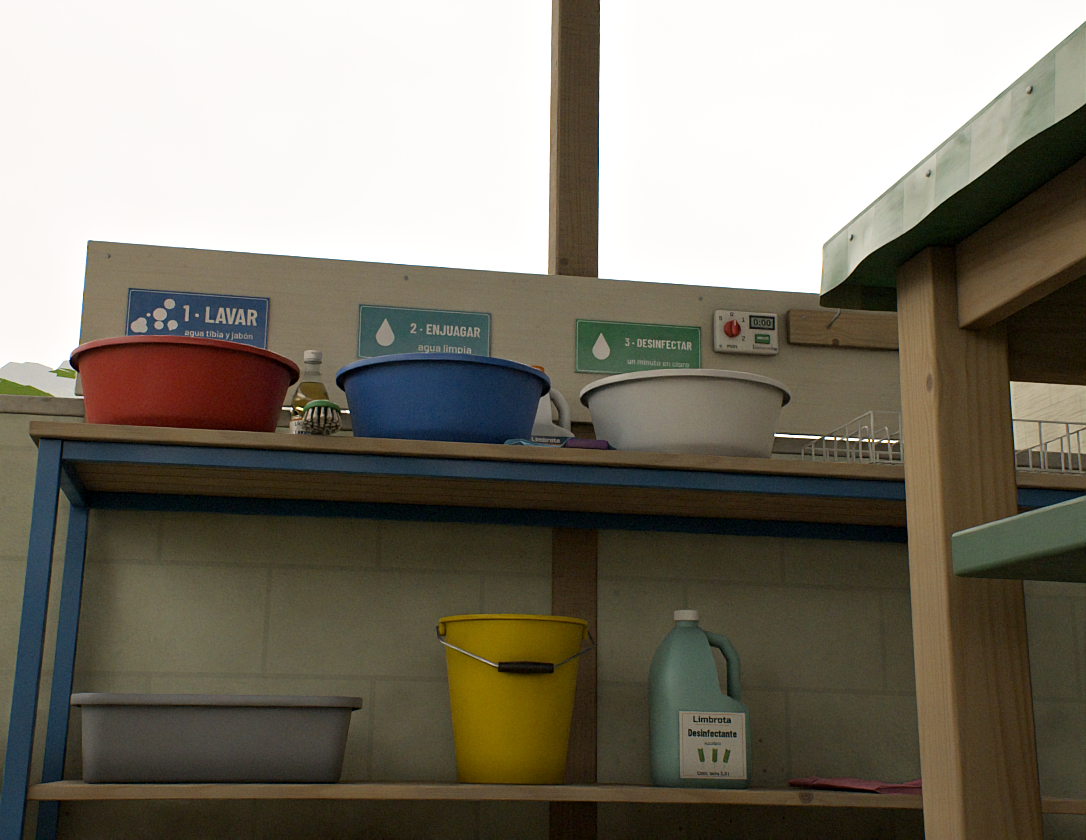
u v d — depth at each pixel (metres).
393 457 2.406
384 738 2.822
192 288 2.922
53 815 2.634
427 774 2.821
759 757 2.941
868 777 2.971
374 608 2.873
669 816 2.883
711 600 2.996
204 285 2.928
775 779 2.936
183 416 2.398
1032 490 2.591
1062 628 3.115
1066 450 5.747
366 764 2.805
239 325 2.919
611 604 2.957
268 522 2.875
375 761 2.809
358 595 2.873
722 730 2.547
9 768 2.197
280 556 2.864
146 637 2.788
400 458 2.407
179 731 2.347
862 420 3.110
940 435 1.314
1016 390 6.136
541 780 2.491
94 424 2.311
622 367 3.040
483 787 2.315
